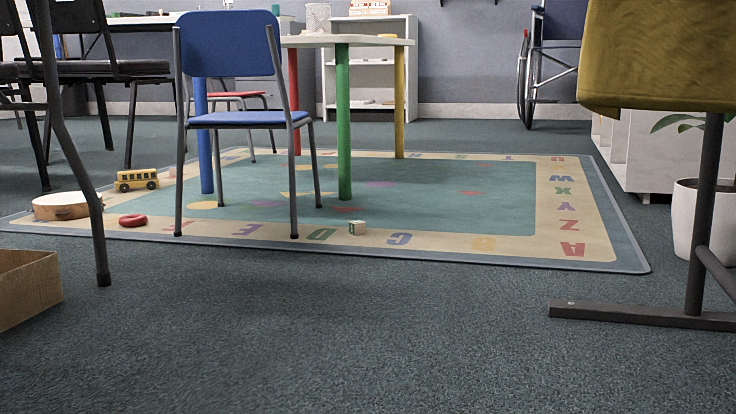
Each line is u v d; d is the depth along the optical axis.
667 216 1.818
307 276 1.368
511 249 1.515
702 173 1.028
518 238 1.604
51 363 0.994
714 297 1.218
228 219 1.834
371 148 3.225
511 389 0.897
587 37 0.767
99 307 1.215
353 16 4.425
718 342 1.031
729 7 0.727
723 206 1.338
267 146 3.353
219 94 2.742
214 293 1.278
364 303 1.215
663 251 1.502
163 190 2.250
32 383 0.933
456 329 1.094
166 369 0.969
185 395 0.894
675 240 1.452
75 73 2.795
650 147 1.907
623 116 2.306
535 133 3.724
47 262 1.206
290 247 1.557
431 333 1.080
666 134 1.887
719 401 0.858
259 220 1.818
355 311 1.178
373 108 4.418
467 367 0.961
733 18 0.729
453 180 2.349
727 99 0.746
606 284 1.295
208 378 0.940
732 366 0.952
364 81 4.746
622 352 1.002
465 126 4.134
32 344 1.061
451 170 2.551
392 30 4.603
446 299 1.228
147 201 2.081
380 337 1.068
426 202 2.008
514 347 1.024
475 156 2.888
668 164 1.905
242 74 1.592
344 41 1.885
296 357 1.001
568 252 1.486
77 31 2.647
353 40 1.894
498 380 0.922
